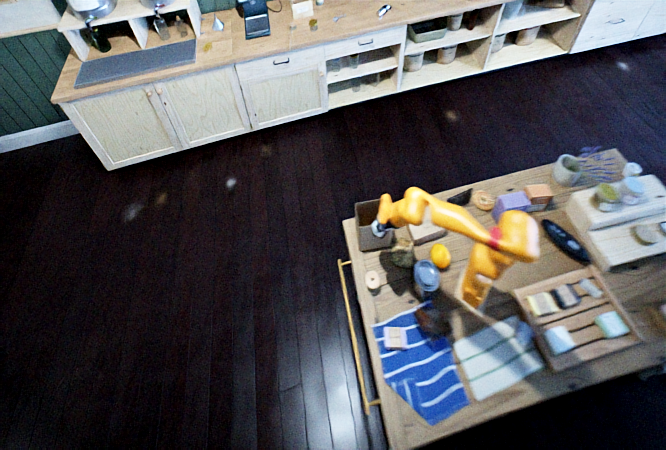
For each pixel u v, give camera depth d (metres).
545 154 3.050
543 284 1.691
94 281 2.602
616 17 3.447
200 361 2.285
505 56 3.605
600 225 1.772
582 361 1.530
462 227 1.195
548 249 1.801
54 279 2.631
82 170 3.147
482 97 3.439
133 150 2.958
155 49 2.677
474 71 3.493
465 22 3.375
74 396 2.238
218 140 3.243
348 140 3.188
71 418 2.182
